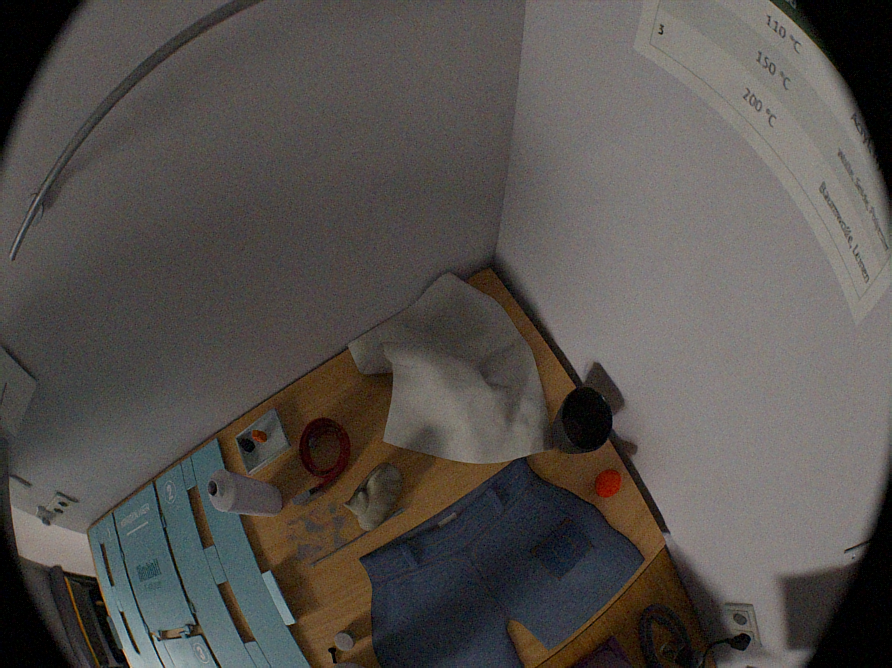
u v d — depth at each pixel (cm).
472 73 29.2
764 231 14.1
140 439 36.2
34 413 13.0
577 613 34.8
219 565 37.3
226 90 17.1
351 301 48.5
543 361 53.4
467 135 36.4
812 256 9.5
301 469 46.6
